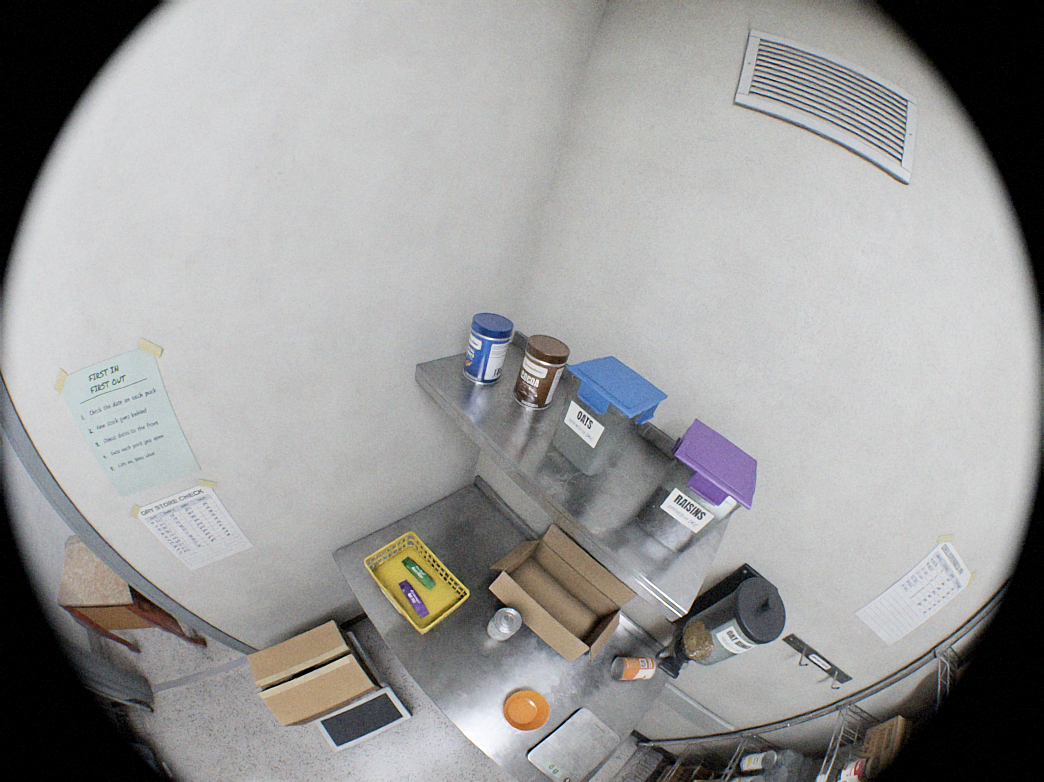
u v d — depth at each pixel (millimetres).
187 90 121
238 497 512
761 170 365
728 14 232
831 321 360
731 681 585
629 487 537
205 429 400
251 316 391
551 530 892
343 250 452
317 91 260
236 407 437
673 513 416
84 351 160
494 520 1085
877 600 292
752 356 480
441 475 1060
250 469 512
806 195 326
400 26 252
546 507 498
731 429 537
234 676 722
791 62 214
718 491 354
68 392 142
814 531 427
